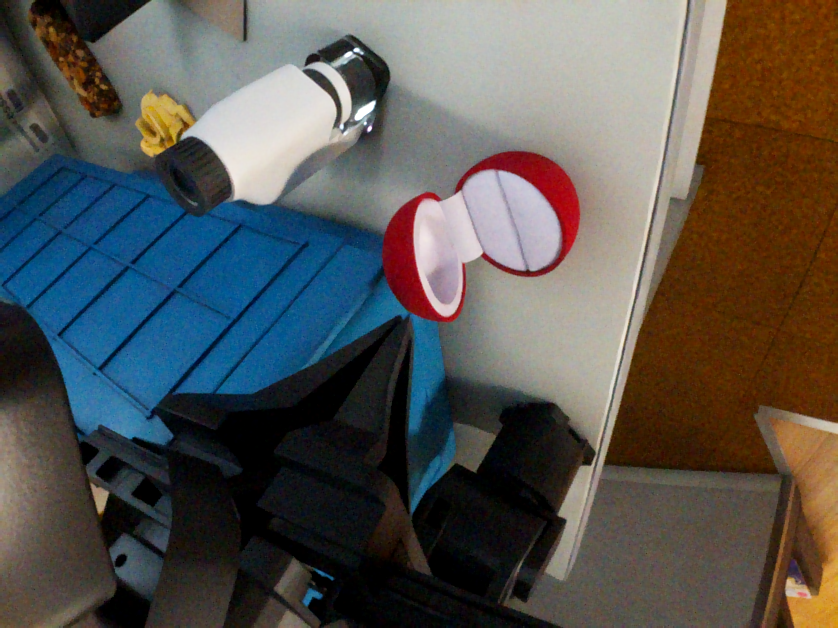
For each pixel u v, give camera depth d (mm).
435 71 225
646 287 257
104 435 163
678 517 1581
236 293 241
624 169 203
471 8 195
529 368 329
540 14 182
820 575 1535
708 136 986
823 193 912
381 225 321
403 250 193
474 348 351
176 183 193
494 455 331
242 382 204
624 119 190
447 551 273
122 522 165
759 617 1170
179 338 230
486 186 209
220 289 245
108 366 230
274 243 258
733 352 1286
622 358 275
